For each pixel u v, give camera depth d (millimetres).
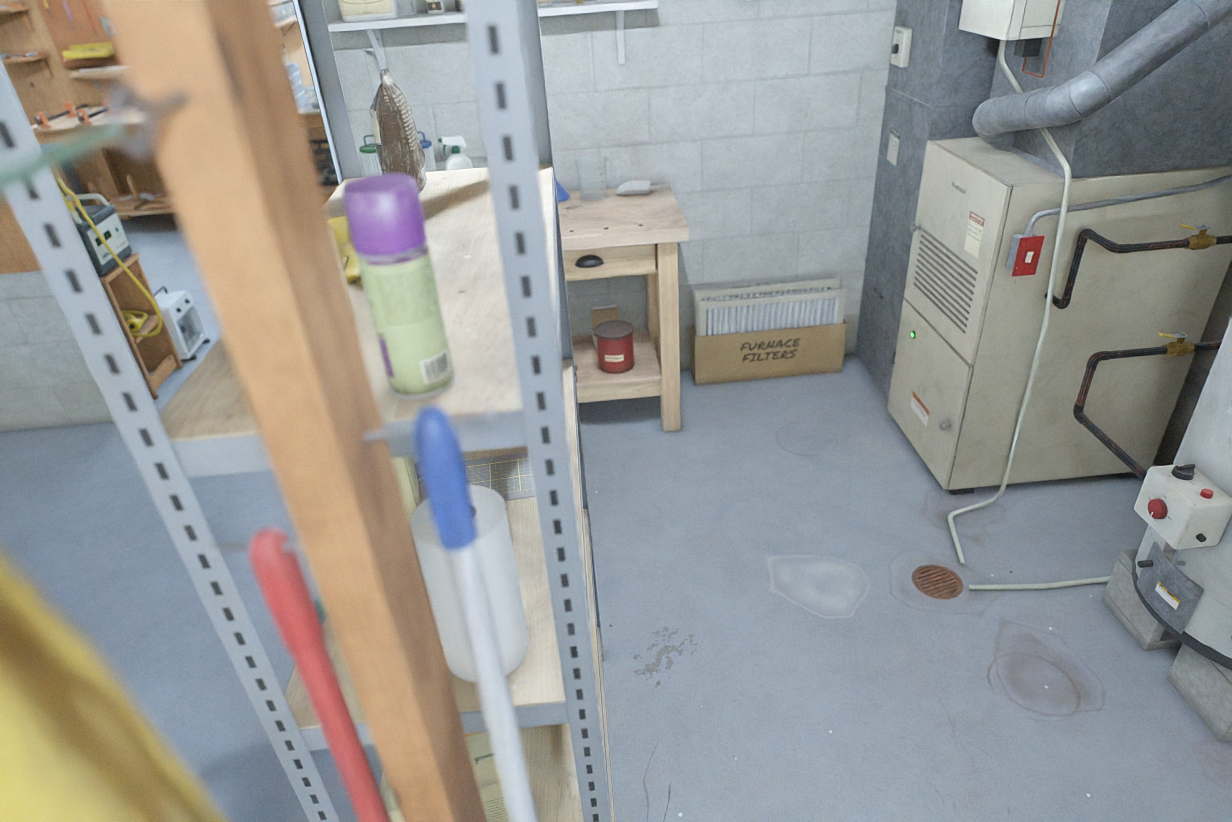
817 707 2018
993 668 2088
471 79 2847
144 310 3700
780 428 3115
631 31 2804
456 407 735
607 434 3153
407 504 1233
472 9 545
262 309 367
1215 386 1724
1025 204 2149
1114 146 2102
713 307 3236
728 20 2810
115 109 266
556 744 1382
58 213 597
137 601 2499
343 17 2593
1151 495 1790
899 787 1823
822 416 3170
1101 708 1967
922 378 2766
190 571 794
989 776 1832
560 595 854
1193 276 2311
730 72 2904
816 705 2024
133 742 241
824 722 1980
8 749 161
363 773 621
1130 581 2134
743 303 3236
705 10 2787
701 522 2661
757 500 2743
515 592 959
